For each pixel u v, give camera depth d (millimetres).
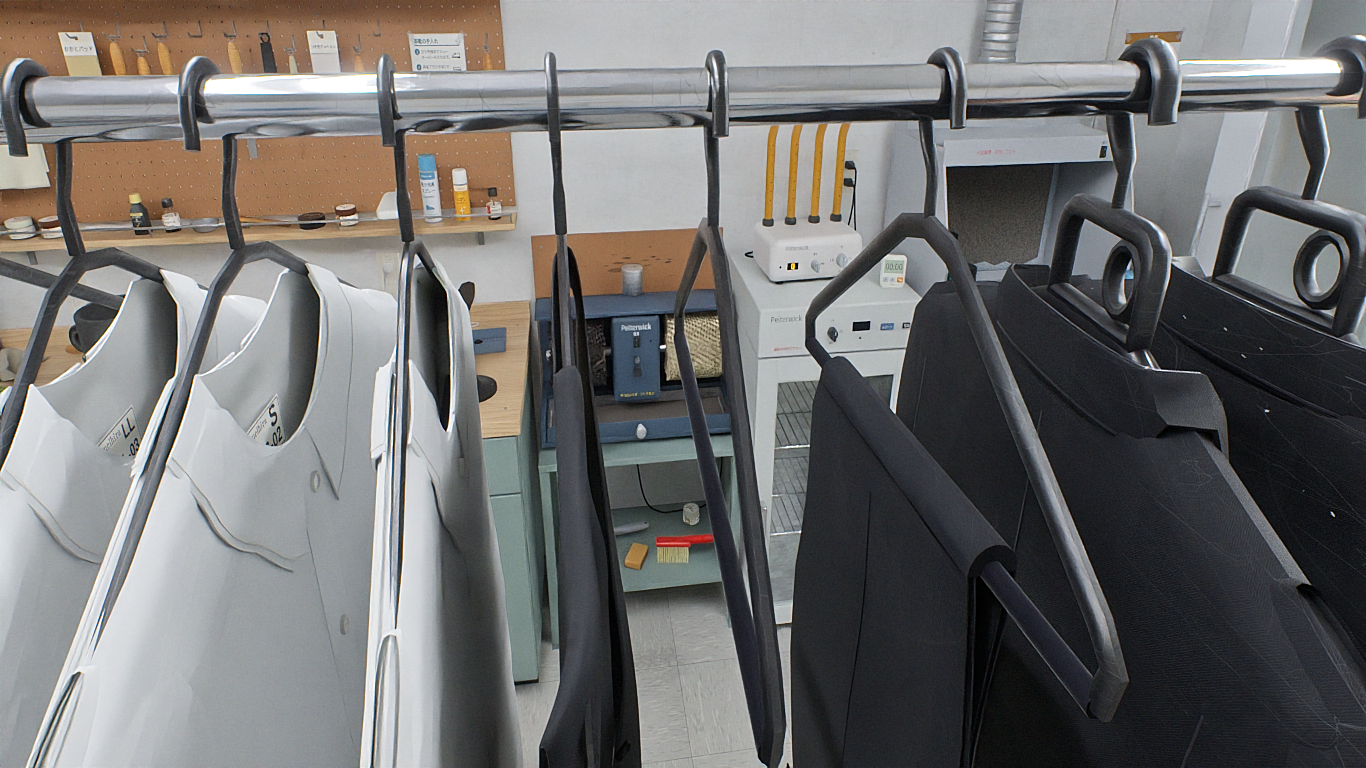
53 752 263
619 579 576
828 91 407
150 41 2042
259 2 2048
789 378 2189
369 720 274
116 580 297
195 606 332
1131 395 427
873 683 564
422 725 286
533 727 2222
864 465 536
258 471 388
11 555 313
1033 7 2393
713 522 445
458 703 389
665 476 2811
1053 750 514
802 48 2330
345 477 515
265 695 393
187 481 331
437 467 356
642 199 2424
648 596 2683
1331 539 466
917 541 460
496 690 650
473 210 2355
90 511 362
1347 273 464
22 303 2253
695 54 2289
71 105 355
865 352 2198
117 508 384
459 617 421
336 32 2102
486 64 2142
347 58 2129
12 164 2032
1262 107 454
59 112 355
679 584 2478
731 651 2470
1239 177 1702
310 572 453
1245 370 511
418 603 306
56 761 260
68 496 346
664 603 2654
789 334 2137
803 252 2222
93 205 2166
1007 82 421
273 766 400
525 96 385
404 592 305
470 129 391
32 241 2102
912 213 469
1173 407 416
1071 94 428
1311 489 476
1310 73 448
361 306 557
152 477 321
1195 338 550
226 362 409
